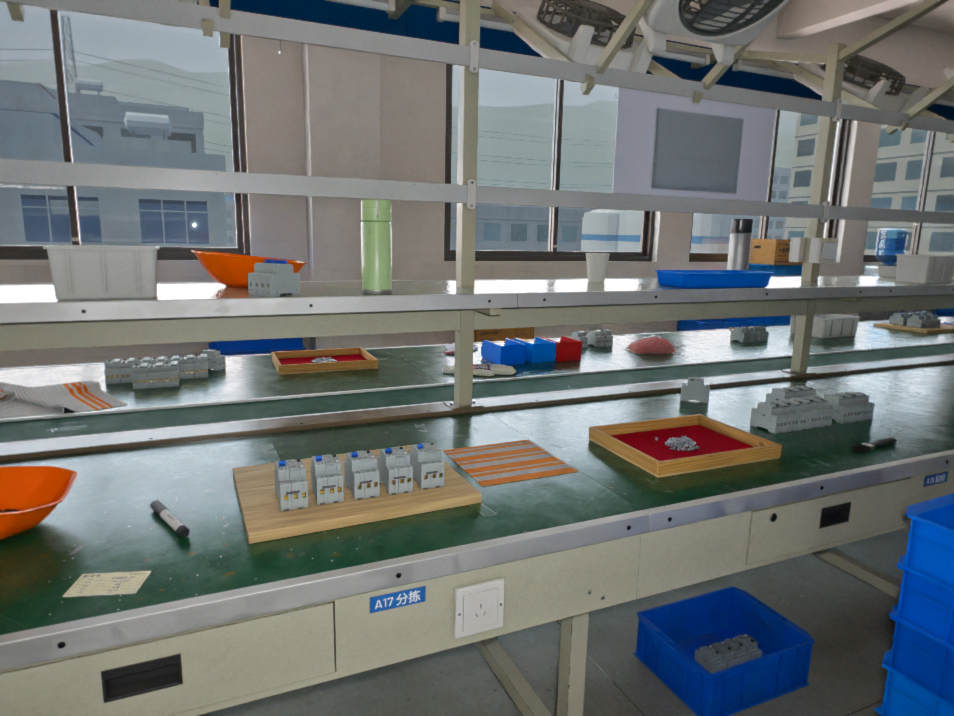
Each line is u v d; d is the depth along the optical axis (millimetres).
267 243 4614
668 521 1131
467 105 1582
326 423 1560
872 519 1413
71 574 880
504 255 5497
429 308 1435
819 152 2138
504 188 1650
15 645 736
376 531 1026
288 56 4449
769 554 1289
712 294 1774
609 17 1913
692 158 1885
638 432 1556
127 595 833
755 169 1993
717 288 1824
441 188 1580
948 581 984
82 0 1219
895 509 1442
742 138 1950
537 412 1735
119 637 782
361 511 1057
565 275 5699
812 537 1336
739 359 2534
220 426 1511
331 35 1412
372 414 1638
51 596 827
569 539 1045
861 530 1403
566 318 1814
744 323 5963
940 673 998
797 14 5968
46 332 1302
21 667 761
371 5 1992
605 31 2132
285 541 986
